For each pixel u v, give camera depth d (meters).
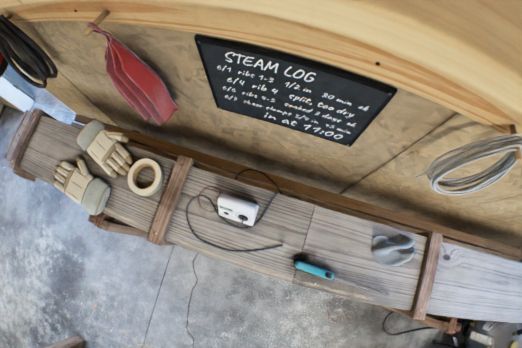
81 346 1.394
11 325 1.387
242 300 1.592
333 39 0.327
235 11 0.327
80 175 0.681
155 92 0.544
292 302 1.594
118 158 0.696
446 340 1.488
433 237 0.656
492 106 0.311
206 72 0.517
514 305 0.601
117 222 0.983
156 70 0.584
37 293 1.508
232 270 1.647
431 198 0.830
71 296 1.531
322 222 0.685
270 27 0.341
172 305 1.565
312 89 0.467
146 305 1.555
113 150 0.704
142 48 0.502
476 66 0.078
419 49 0.085
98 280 1.583
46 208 1.714
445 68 0.087
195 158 0.951
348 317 1.565
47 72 0.560
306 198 0.918
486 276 0.636
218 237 0.669
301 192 0.924
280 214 0.690
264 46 0.409
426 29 0.075
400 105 0.436
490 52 0.073
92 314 1.506
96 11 0.375
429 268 0.631
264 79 0.484
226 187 0.707
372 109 0.461
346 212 0.906
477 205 0.739
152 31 0.437
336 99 0.472
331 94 0.463
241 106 0.623
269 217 0.687
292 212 0.692
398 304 0.621
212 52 0.444
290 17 0.093
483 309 0.605
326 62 0.378
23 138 0.720
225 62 0.464
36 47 0.479
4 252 1.576
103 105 0.978
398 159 0.643
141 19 0.383
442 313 0.609
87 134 0.714
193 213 0.685
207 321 1.544
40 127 0.754
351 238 0.674
